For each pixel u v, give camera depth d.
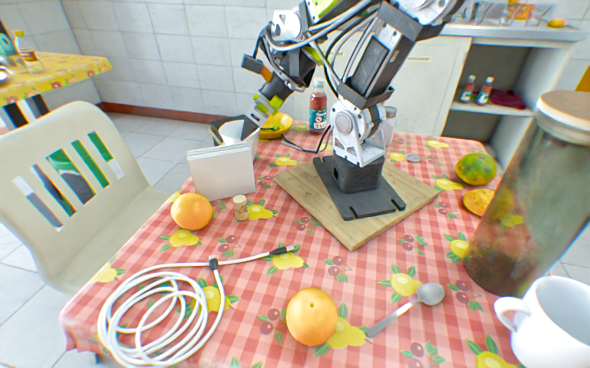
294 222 0.542
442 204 0.588
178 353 0.351
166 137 2.376
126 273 0.447
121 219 0.973
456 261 0.473
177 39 2.210
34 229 0.702
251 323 0.386
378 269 0.458
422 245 0.499
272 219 0.547
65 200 1.395
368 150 0.561
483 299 0.418
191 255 0.477
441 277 0.447
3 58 1.482
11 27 1.983
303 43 0.440
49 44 2.228
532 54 1.687
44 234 0.726
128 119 2.650
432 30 0.382
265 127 0.851
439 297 0.416
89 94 2.605
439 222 0.546
